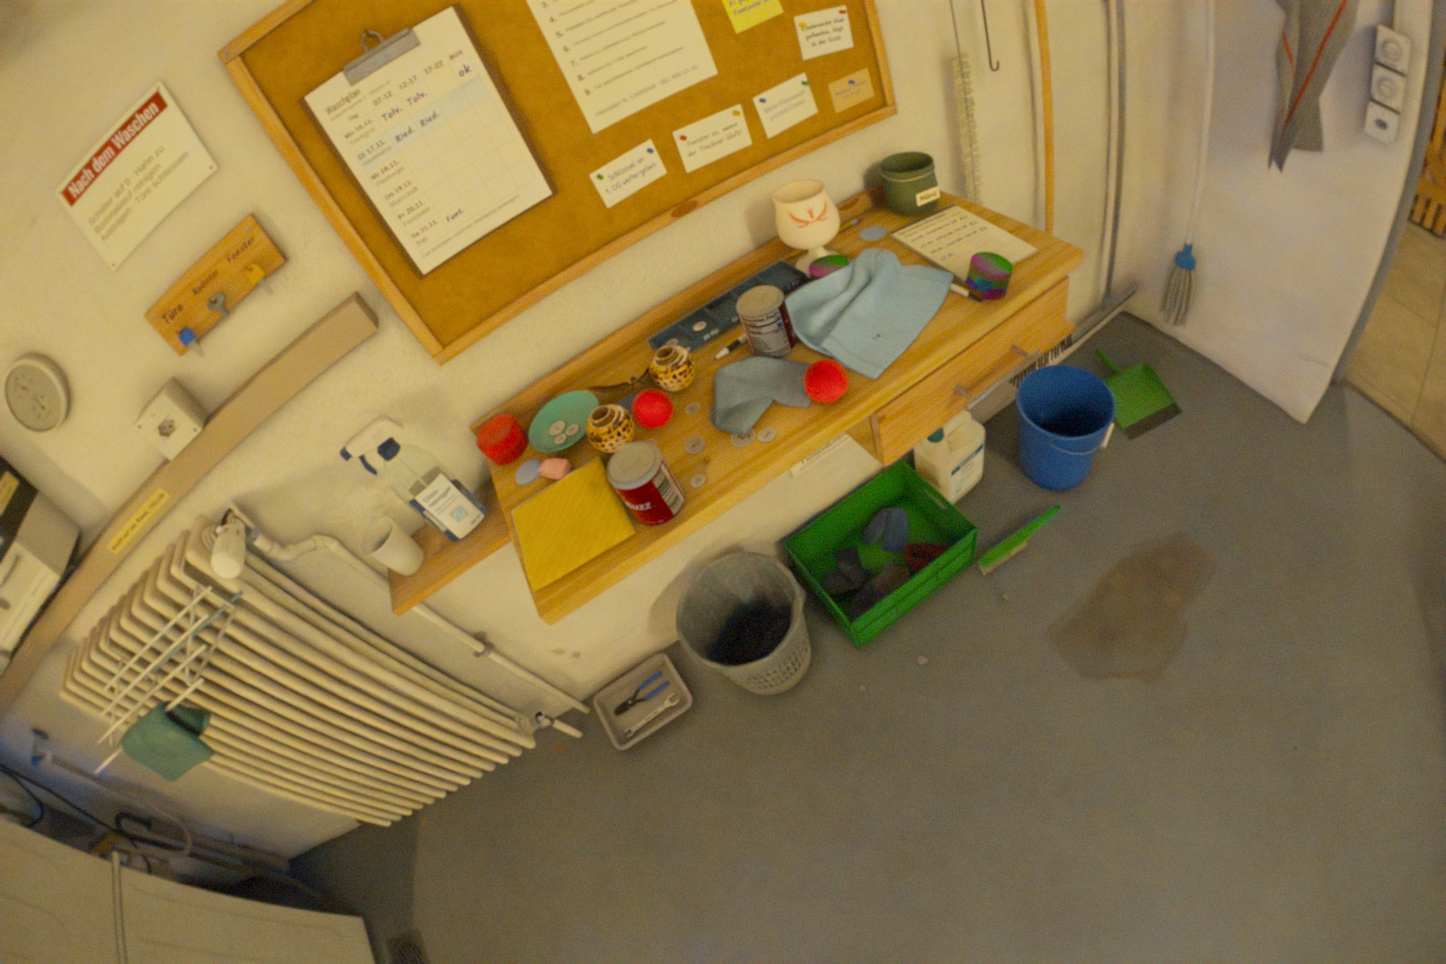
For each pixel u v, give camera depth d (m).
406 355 0.792
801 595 1.226
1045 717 1.131
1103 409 1.368
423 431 0.876
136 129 0.401
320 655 0.848
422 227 0.677
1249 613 1.051
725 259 0.965
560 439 0.853
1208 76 0.940
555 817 1.332
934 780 1.135
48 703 0.654
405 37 0.518
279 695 0.835
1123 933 0.749
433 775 1.286
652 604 1.438
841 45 0.791
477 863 1.285
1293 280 1.087
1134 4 0.987
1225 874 0.721
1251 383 1.409
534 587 0.685
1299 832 0.681
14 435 0.457
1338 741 0.747
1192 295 1.418
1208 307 1.442
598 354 0.936
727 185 0.860
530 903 1.181
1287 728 0.842
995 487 1.560
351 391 0.774
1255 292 1.238
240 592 0.688
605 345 0.933
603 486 0.754
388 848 1.364
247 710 0.814
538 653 1.341
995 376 0.841
